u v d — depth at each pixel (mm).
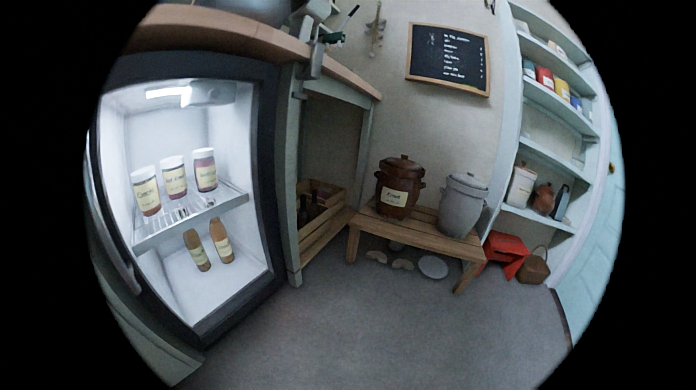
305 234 696
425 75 761
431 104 817
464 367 269
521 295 512
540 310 342
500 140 676
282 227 531
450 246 631
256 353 312
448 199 675
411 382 267
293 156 463
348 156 1128
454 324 481
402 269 829
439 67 708
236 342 319
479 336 385
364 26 779
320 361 349
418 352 386
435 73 732
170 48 86
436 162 906
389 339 453
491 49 514
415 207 970
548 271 491
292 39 260
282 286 636
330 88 526
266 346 353
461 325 468
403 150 969
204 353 205
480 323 448
